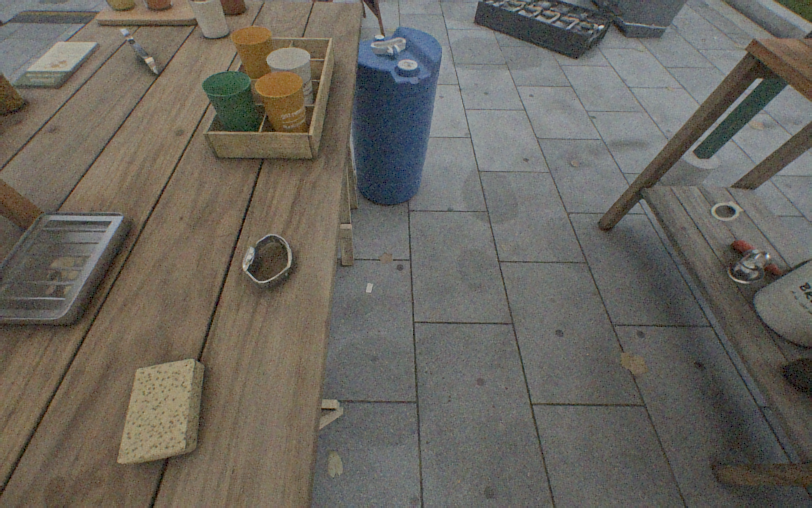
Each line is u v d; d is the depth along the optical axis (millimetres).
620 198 1427
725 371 1190
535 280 1397
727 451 1049
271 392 362
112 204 516
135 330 401
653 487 994
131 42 741
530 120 2042
